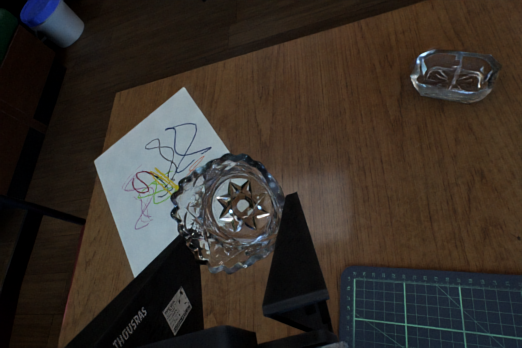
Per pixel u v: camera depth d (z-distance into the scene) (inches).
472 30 16.88
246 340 3.85
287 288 3.75
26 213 31.36
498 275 12.43
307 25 61.82
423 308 12.90
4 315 28.15
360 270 14.29
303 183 17.04
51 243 64.43
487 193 13.73
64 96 83.60
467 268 12.97
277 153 18.34
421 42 17.71
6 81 73.01
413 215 14.47
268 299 3.69
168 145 21.68
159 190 20.45
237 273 16.45
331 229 15.57
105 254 20.08
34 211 32.01
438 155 15.07
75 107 79.80
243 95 20.98
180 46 73.74
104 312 5.23
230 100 21.23
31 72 78.83
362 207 15.44
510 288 12.14
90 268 20.09
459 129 15.18
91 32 91.38
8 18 75.73
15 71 75.24
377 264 14.24
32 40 80.30
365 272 14.19
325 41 20.23
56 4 85.33
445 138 15.26
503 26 16.35
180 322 6.16
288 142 18.35
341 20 59.20
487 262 12.80
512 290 12.10
